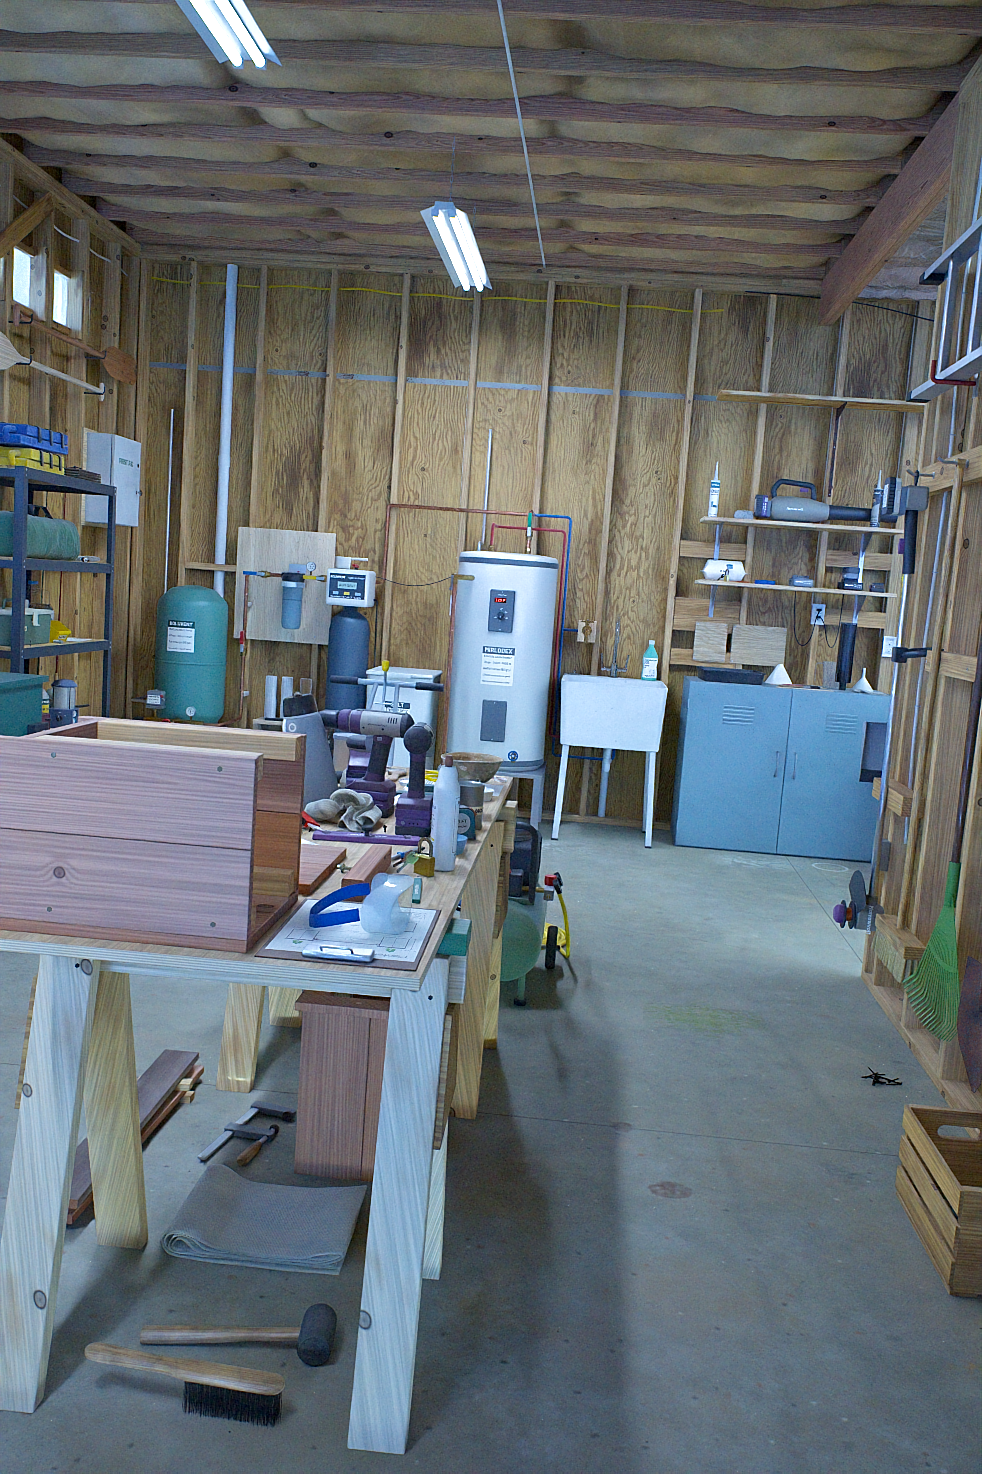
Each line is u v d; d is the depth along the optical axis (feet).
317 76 14.381
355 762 9.535
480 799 8.781
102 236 21.006
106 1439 5.955
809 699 20.802
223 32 10.876
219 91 15.177
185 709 21.793
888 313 21.678
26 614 16.310
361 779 9.075
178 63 14.324
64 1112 6.305
